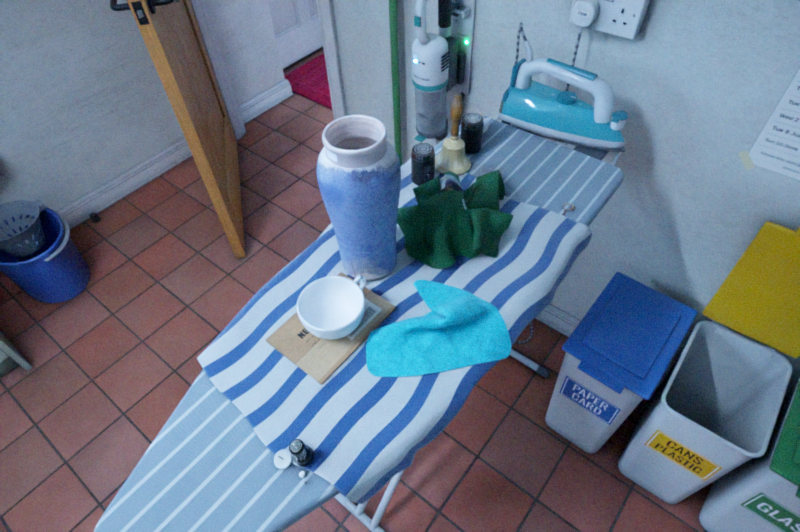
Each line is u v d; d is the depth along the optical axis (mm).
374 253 828
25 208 1984
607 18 1058
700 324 1313
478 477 1518
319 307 832
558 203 1002
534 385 1705
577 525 1425
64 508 1505
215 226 2259
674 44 1042
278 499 660
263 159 2562
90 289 2048
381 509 1394
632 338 1269
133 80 2213
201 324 1917
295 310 854
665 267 1393
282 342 809
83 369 1809
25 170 2043
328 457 691
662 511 1441
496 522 1437
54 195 2176
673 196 1249
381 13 1478
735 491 1236
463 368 770
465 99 1475
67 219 2251
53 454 1612
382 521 1449
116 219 2312
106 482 1549
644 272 1450
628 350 1248
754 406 1298
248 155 2588
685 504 1451
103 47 2060
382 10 1469
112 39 2072
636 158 1249
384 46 1549
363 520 1431
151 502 663
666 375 1474
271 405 744
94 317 1956
